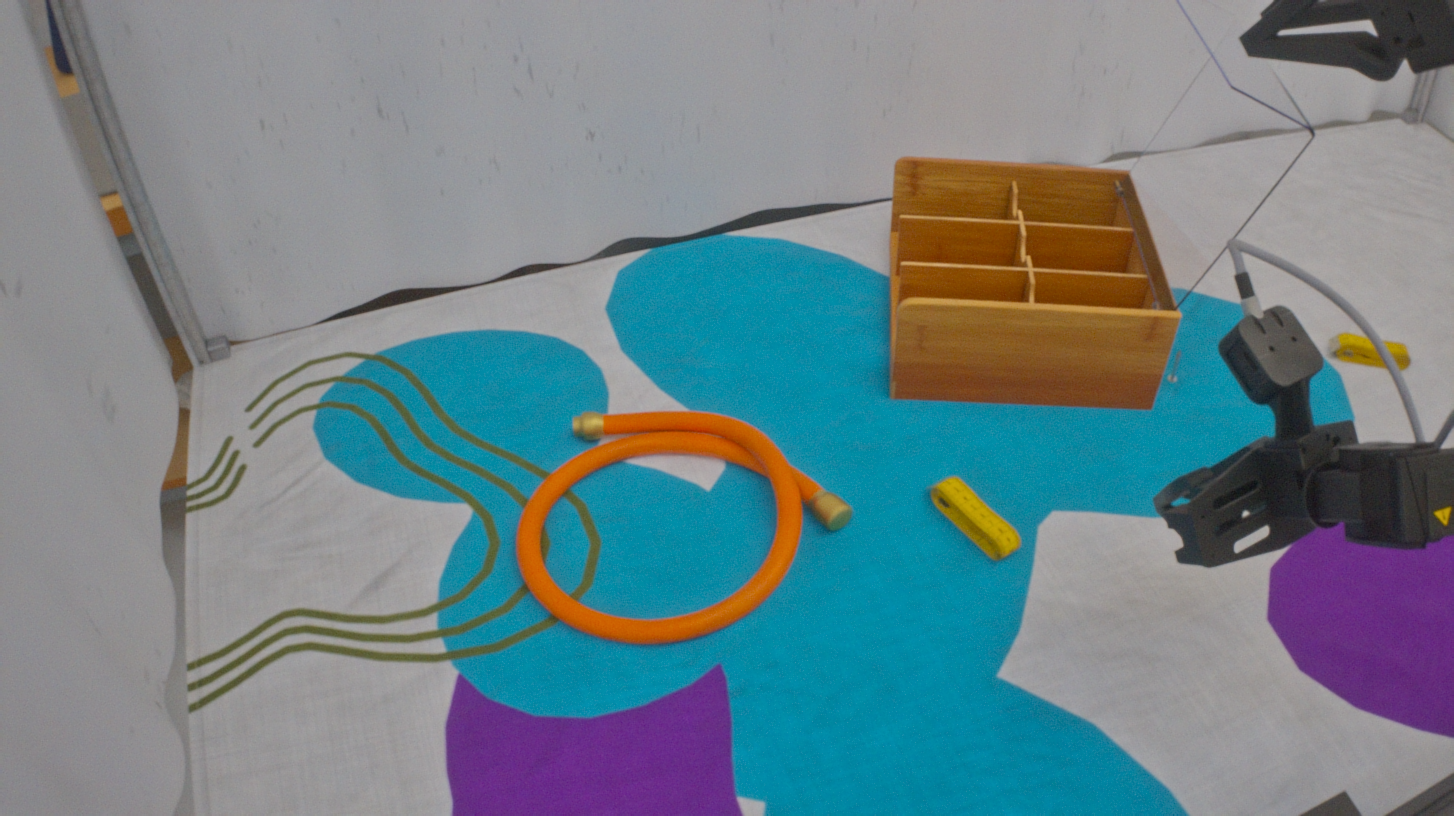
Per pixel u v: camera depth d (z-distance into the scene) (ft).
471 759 2.215
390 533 2.694
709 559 2.622
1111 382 2.898
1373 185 3.870
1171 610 2.451
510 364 3.165
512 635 2.462
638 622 2.420
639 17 3.052
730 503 2.753
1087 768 2.156
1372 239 3.586
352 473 2.851
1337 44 1.204
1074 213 3.365
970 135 3.748
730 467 2.844
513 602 2.533
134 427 2.682
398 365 3.176
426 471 2.854
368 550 2.652
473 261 3.401
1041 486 2.763
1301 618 2.403
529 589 2.561
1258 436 2.866
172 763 2.102
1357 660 2.296
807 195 3.714
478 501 2.772
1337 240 3.578
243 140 2.833
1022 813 2.088
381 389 3.099
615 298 3.382
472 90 3.016
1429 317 3.248
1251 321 1.838
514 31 2.947
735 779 2.179
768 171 3.622
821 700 2.320
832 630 2.458
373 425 2.988
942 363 2.908
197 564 2.611
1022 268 2.973
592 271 3.489
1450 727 2.123
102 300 2.545
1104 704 2.273
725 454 2.823
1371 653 2.306
